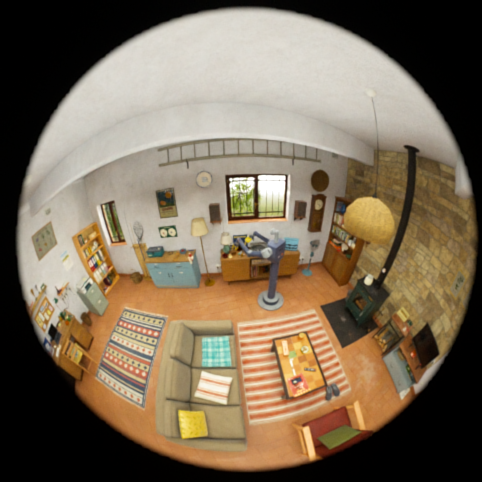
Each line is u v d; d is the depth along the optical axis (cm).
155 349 168.1
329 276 334.5
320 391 105.7
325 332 200.9
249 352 184.8
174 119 92.8
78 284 153.3
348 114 84.8
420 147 51.2
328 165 261.7
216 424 56.8
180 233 297.4
